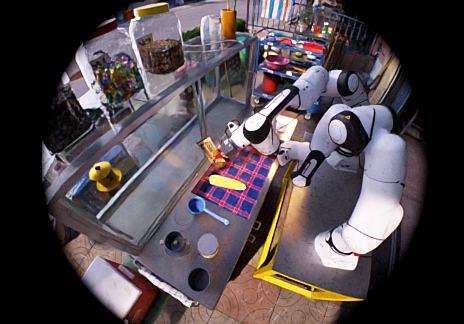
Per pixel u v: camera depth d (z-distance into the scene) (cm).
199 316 109.7
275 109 55.0
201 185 81.6
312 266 71.2
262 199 78.1
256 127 53.8
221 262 61.8
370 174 42.1
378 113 40.9
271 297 118.8
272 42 198.3
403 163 36.2
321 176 101.1
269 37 206.1
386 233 43.9
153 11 39.6
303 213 86.7
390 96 236.4
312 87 59.0
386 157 37.3
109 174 51.1
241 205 75.9
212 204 76.0
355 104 71.5
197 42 84.4
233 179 84.2
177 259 61.8
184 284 56.7
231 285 123.6
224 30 78.5
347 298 70.2
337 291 64.4
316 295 101.5
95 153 33.5
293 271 70.1
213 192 79.5
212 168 87.9
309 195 93.1
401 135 240.1
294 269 70.6
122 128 41.1
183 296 62.5
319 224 83.1
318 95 61.3
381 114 40.8
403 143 35.7
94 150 33.9
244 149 96.6
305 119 249.7
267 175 86.1
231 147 69.4
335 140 45.6
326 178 100.3
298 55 344.9
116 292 61.0
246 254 138.1
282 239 78.6
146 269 68.0
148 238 65.9
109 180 49.7
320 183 98.0
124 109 187.5
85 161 32.1
